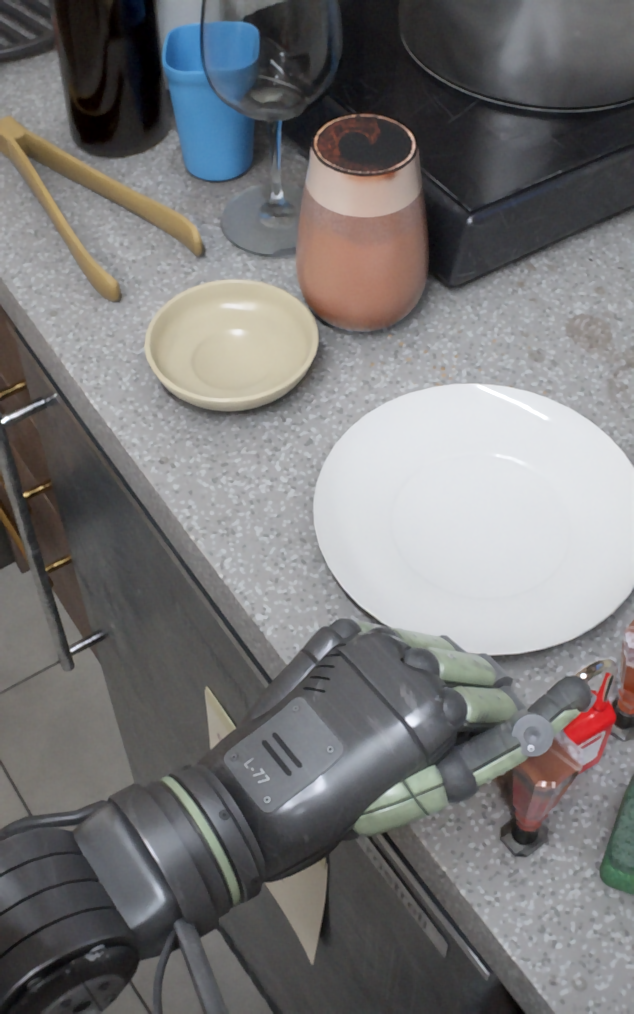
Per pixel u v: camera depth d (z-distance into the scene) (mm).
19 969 437
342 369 790
